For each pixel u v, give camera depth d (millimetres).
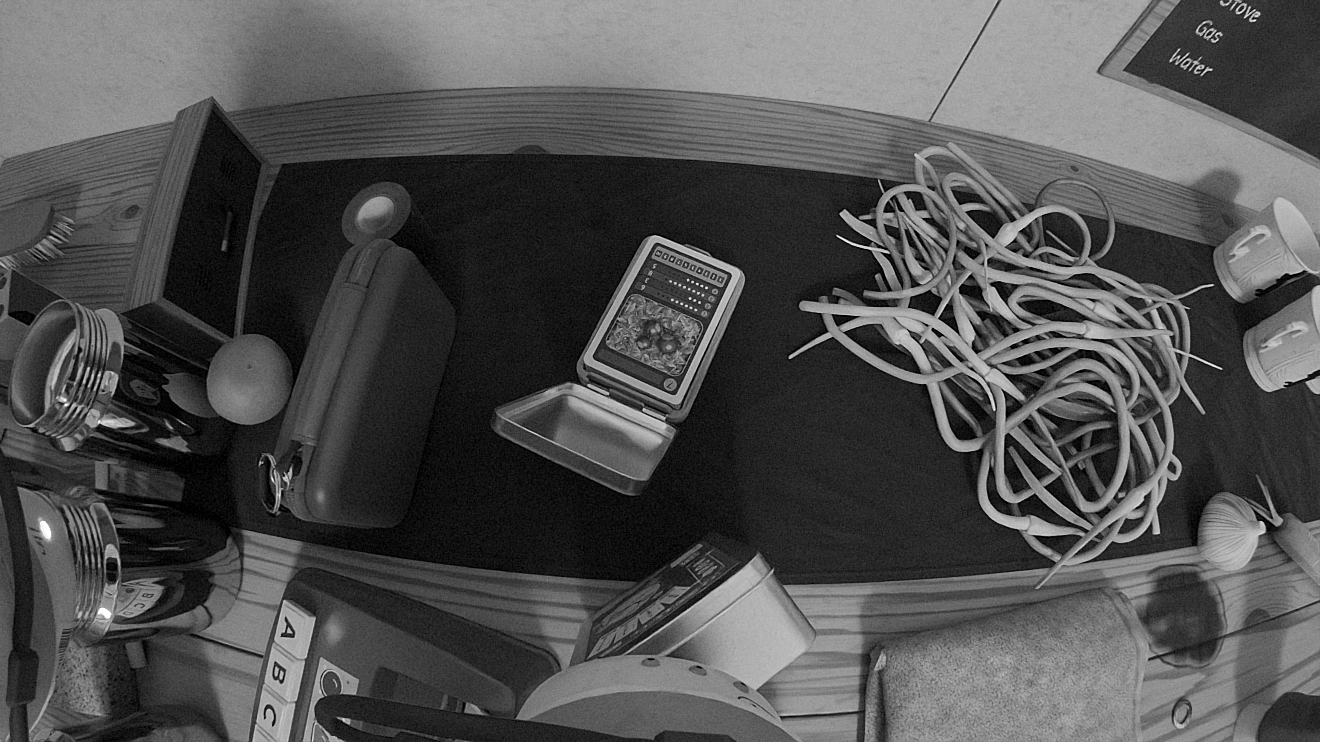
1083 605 285
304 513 214
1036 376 333
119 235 359
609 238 372
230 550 270
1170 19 276
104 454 213
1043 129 425
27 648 59
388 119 406
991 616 287
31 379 194
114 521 188
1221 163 407
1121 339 314
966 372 317
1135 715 250
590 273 362
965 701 252
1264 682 276
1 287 221
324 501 213
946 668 256
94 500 186
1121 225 414
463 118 408
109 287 341
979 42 350
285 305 343
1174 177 446
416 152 394
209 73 364
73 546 159
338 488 218
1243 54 278
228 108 410
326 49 365
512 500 310
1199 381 365
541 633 287
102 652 223
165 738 198
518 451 320
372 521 256
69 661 216
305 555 290
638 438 294
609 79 421
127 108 379
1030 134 434
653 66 407
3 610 56
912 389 347
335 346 227
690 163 398
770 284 367
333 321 230
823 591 304
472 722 66
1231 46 276
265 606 276
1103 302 322
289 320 339
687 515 313
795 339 354
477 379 333
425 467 313
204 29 319
